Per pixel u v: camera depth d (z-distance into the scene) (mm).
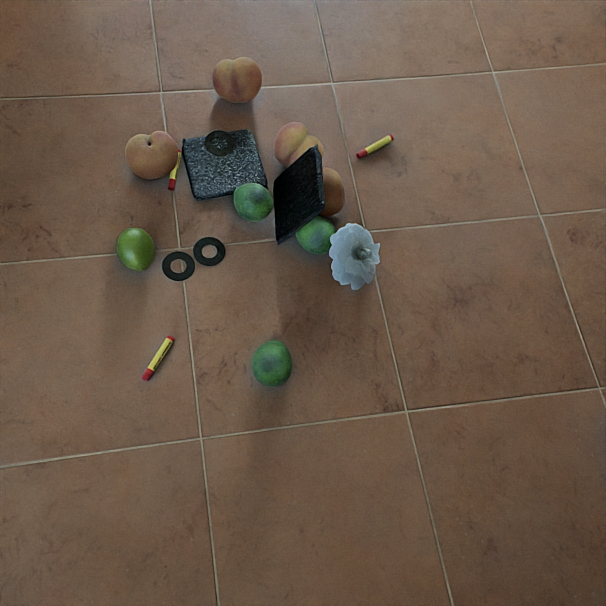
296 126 1275
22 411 1110
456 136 1409
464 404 1191
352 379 1186
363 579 1065
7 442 1090
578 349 1252
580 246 1336
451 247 1308
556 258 1321
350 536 1087
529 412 1196
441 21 1524
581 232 1349
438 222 1326
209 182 1295
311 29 1479
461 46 1502
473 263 1299
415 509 1113
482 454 1159
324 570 1064
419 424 1168
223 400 1149
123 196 1279
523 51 1513
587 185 1393
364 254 1209
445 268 1289
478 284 1283
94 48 1401
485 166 1388
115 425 1116
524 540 1113
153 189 1291
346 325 1224
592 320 1277
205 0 1479
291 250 1271
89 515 1060
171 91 1382
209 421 1133
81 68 1379
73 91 1356
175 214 1276
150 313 1195
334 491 1110
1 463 1077
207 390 1153
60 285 1199
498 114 1441
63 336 1164
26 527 1046
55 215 1249
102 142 1319
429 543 1095
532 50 1516
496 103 1452
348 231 1208
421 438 1159
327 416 1157
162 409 1133
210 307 1211
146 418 1125
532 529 1121
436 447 1155
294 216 1229
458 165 1382
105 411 1123
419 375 1201
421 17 1522
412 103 1430
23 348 1149
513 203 1360
